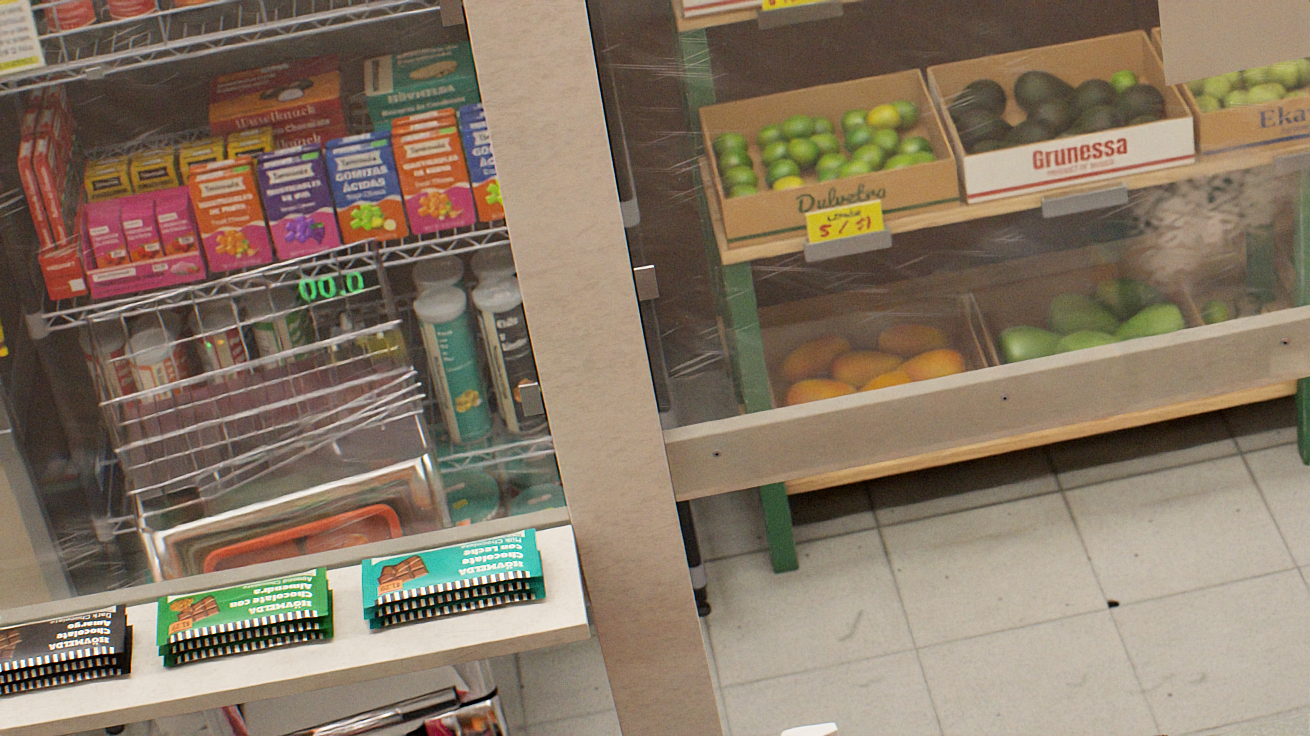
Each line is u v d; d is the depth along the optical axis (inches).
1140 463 172.71
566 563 83.79
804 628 159.63
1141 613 160.45
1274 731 98.43
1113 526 167.41
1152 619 159.98
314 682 79.42
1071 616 160.38
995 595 162.04
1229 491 170.13
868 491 170.71
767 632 159.34
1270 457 172.97
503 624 81.29
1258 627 159.20
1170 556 164.87
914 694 154.67
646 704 90.32
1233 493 169.95
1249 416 176.68
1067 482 171.19
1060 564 164.40
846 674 156.16
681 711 90.94
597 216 79.79
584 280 80.81
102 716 77.61
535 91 76.95
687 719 91.21
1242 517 167.92
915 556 165.22
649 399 83.81
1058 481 171.29
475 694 138.65
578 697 154.43
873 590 162.55
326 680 79.52
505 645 80.91
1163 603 161.19
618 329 82.10
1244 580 162.84
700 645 89.66
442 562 81.66
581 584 83.29
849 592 162.41
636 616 88.18
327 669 79.42
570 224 79.64
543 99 77.17
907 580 163.31
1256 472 171.70
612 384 83.09
